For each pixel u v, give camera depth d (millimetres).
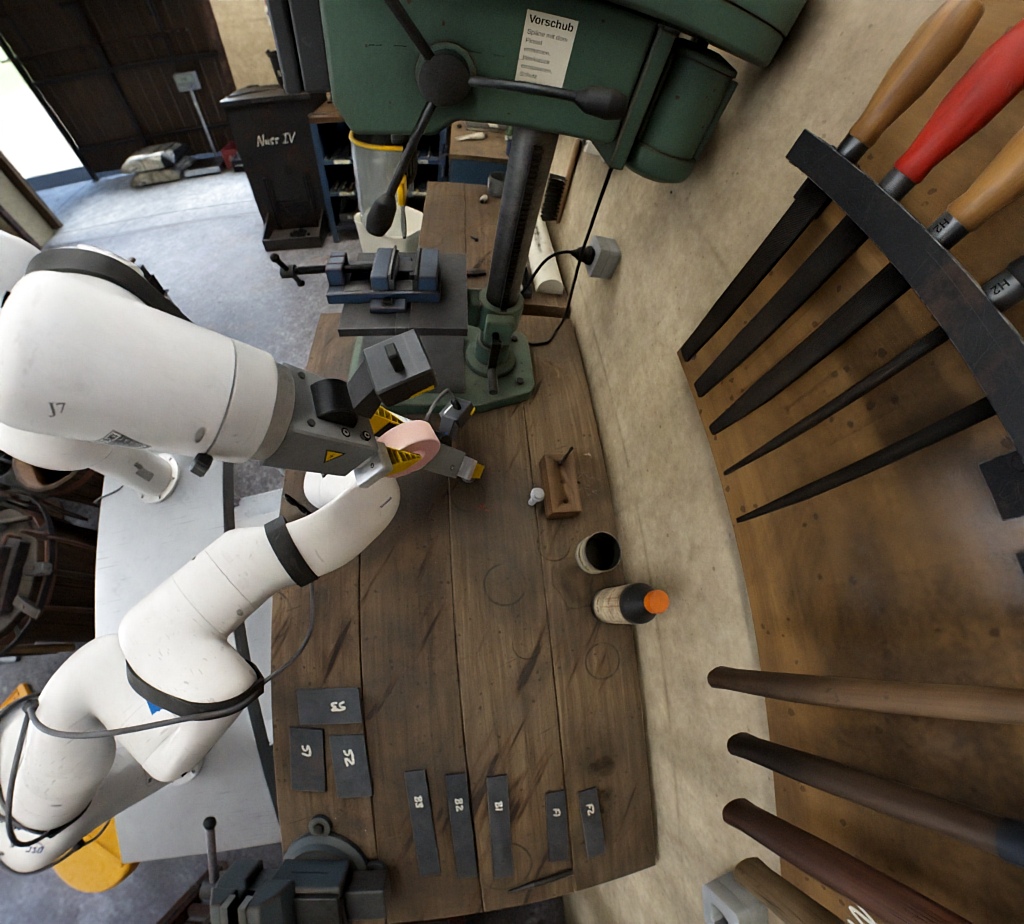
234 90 1355
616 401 719
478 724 516
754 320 283
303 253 2058
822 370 259
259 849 827
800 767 173
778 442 267
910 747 153
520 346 803
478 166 1310
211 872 281
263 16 1062
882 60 144
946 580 155
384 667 528
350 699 488
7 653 584
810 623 266
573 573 652
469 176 1351
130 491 597
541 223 1029
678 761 455
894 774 158
